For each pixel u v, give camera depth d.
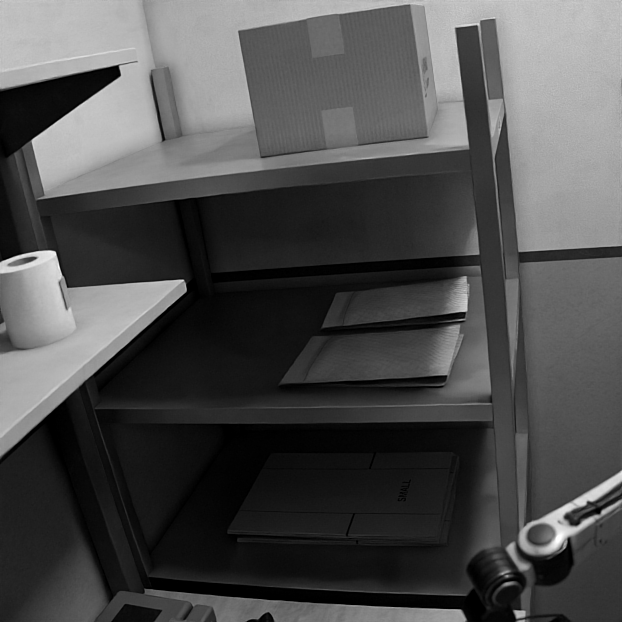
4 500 1.138
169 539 1.568
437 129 1.195
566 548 0.712
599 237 1.570
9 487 1.152
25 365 0.897
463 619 1.224
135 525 1.431
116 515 1.344
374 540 1.448
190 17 1.612
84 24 1.406
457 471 1.631
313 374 1.290
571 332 1.665
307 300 1.683
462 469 1.648
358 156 1.060
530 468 1.774
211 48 1.628
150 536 1.559
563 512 0.746
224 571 1.444
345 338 1.392
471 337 1.363
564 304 1.645
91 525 1.323
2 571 1.116
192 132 1.714
